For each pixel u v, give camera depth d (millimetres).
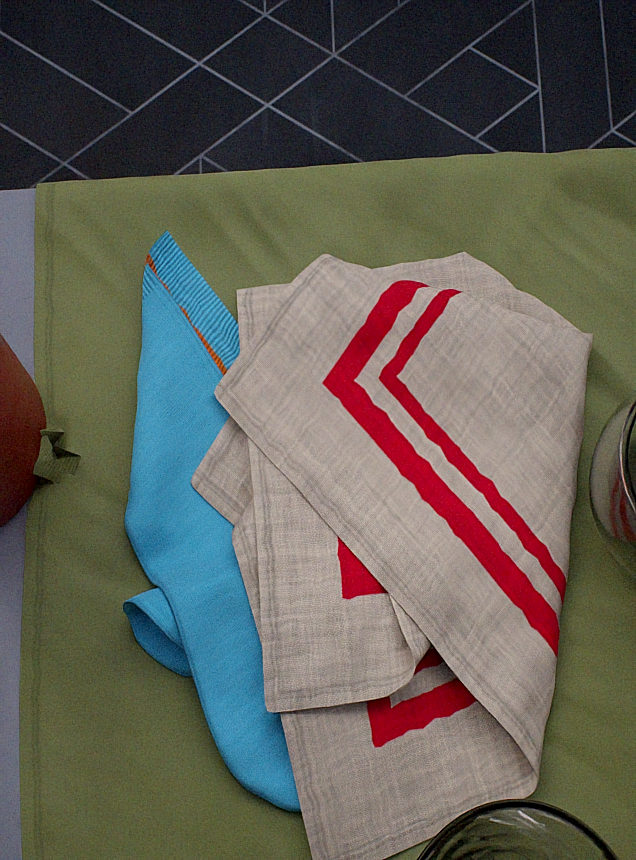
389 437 612
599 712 595
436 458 610
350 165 655
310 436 612
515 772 588
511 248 644
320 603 592
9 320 642
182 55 1717
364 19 1723
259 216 647
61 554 615
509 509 599
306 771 581
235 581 595
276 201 648
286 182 650
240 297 632
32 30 1729
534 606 593
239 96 1702
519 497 600
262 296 632
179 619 585
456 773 589
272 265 644
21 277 647
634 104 1688
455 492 605
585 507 615
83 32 1727
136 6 1734
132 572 613
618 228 644
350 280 622
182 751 595
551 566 598
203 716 598
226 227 647
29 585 613
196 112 1699
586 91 1694
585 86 1695
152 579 607
